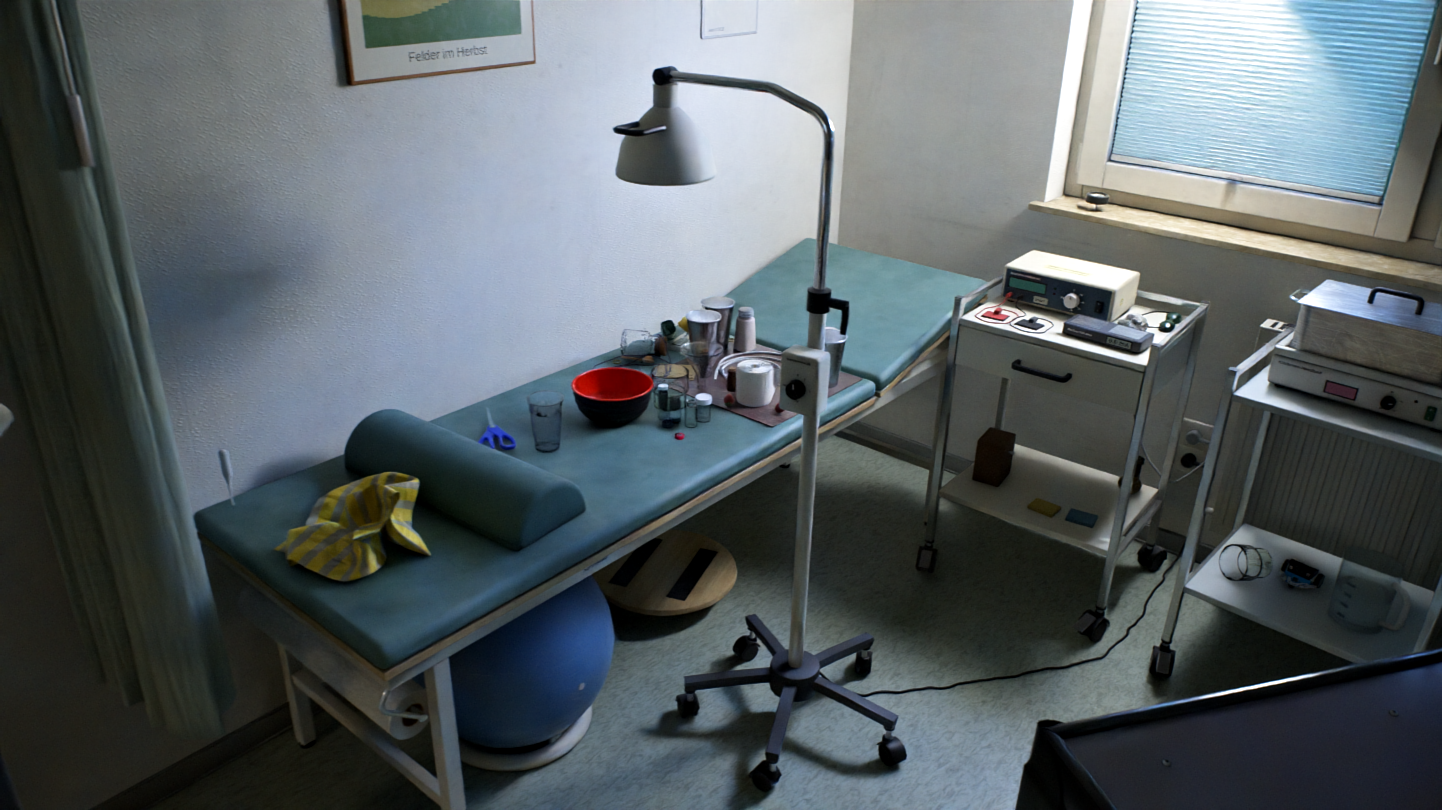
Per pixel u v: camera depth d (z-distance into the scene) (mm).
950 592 2833
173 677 1697
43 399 1572
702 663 2549
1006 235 3061
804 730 2346
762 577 2882
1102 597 2619
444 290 2306
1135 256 2835
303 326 2070
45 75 1301
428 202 2208
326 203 2031
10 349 1597
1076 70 2861
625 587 2690
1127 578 2907
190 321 1893
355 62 1973
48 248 1393
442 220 2248
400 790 2162
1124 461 3043
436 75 2133
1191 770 808
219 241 1891
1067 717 2397
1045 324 2584
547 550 1856
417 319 2274
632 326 2812
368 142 2061
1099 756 821
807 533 2162
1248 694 882
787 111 3052
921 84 3085
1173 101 2749
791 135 3100
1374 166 2507
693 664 2545
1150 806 775
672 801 2151
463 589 1746
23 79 1291
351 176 2054
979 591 2840
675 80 1951
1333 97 2521
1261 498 2713
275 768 2209
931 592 2832
